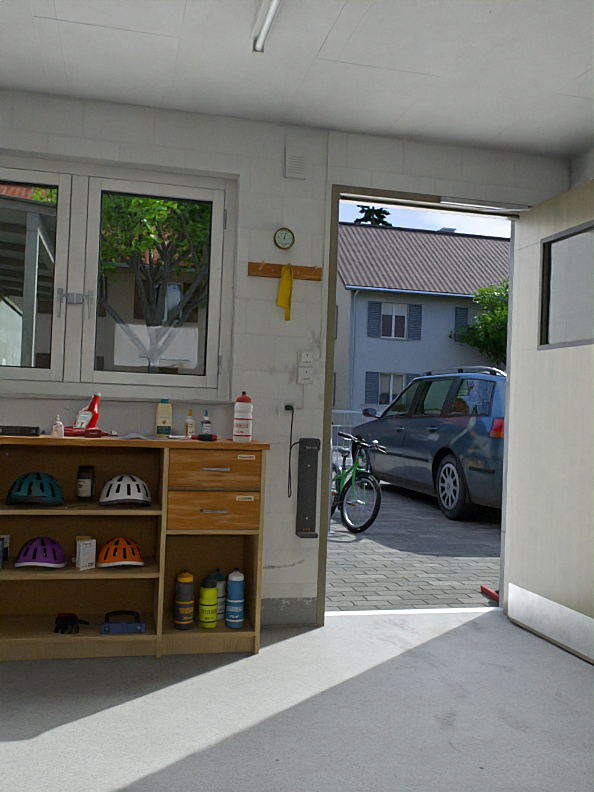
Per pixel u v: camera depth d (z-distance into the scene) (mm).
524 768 2077
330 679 2715
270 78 2919
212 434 2976
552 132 3359
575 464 3122
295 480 3369
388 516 7138
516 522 3537
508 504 3703
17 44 2716
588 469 3039
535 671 2883
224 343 3391
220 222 3387
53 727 2228
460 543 5757
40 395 3092
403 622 3498
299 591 3367
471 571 4720
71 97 3166
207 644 2956
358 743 2196
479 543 5791
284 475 3358
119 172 3294
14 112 3114
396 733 2275
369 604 3809
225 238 3397
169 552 3224
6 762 2002
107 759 2040
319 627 3366
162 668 2764
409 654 3032
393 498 8693
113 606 3167
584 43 2559
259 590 2974
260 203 3348
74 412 3153
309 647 3075
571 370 3175
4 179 3180
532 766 2091
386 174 3485
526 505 3461
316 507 3388
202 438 2958
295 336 3376
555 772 2060
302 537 3285
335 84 2950
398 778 1993
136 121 3227
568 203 3244
